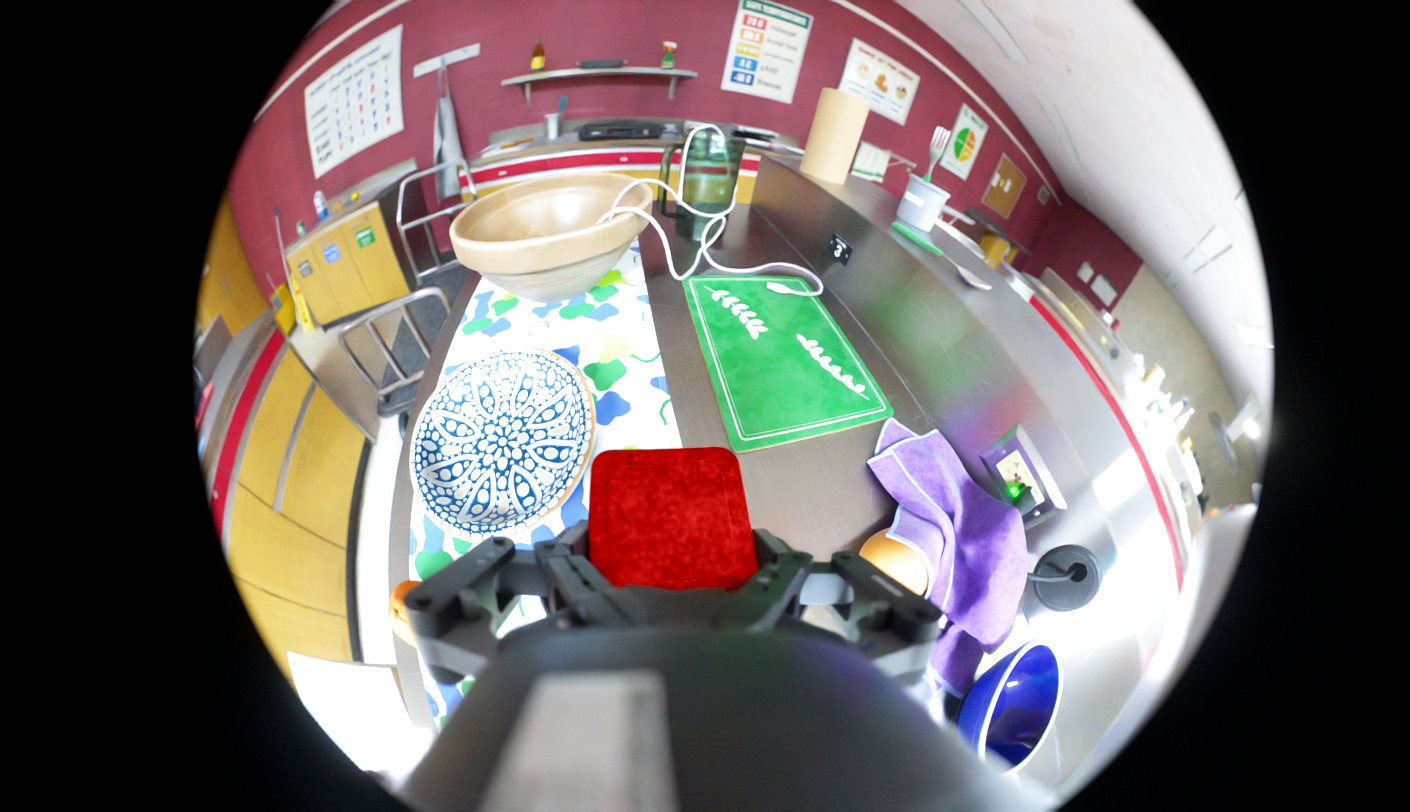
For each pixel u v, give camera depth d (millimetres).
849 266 464
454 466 197
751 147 1653
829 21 1290
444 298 703
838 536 241
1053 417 190
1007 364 241
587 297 387
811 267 560
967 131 2227
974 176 2790
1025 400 222
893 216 476
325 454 426
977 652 151
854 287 462
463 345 291
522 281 279
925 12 1026
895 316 391
